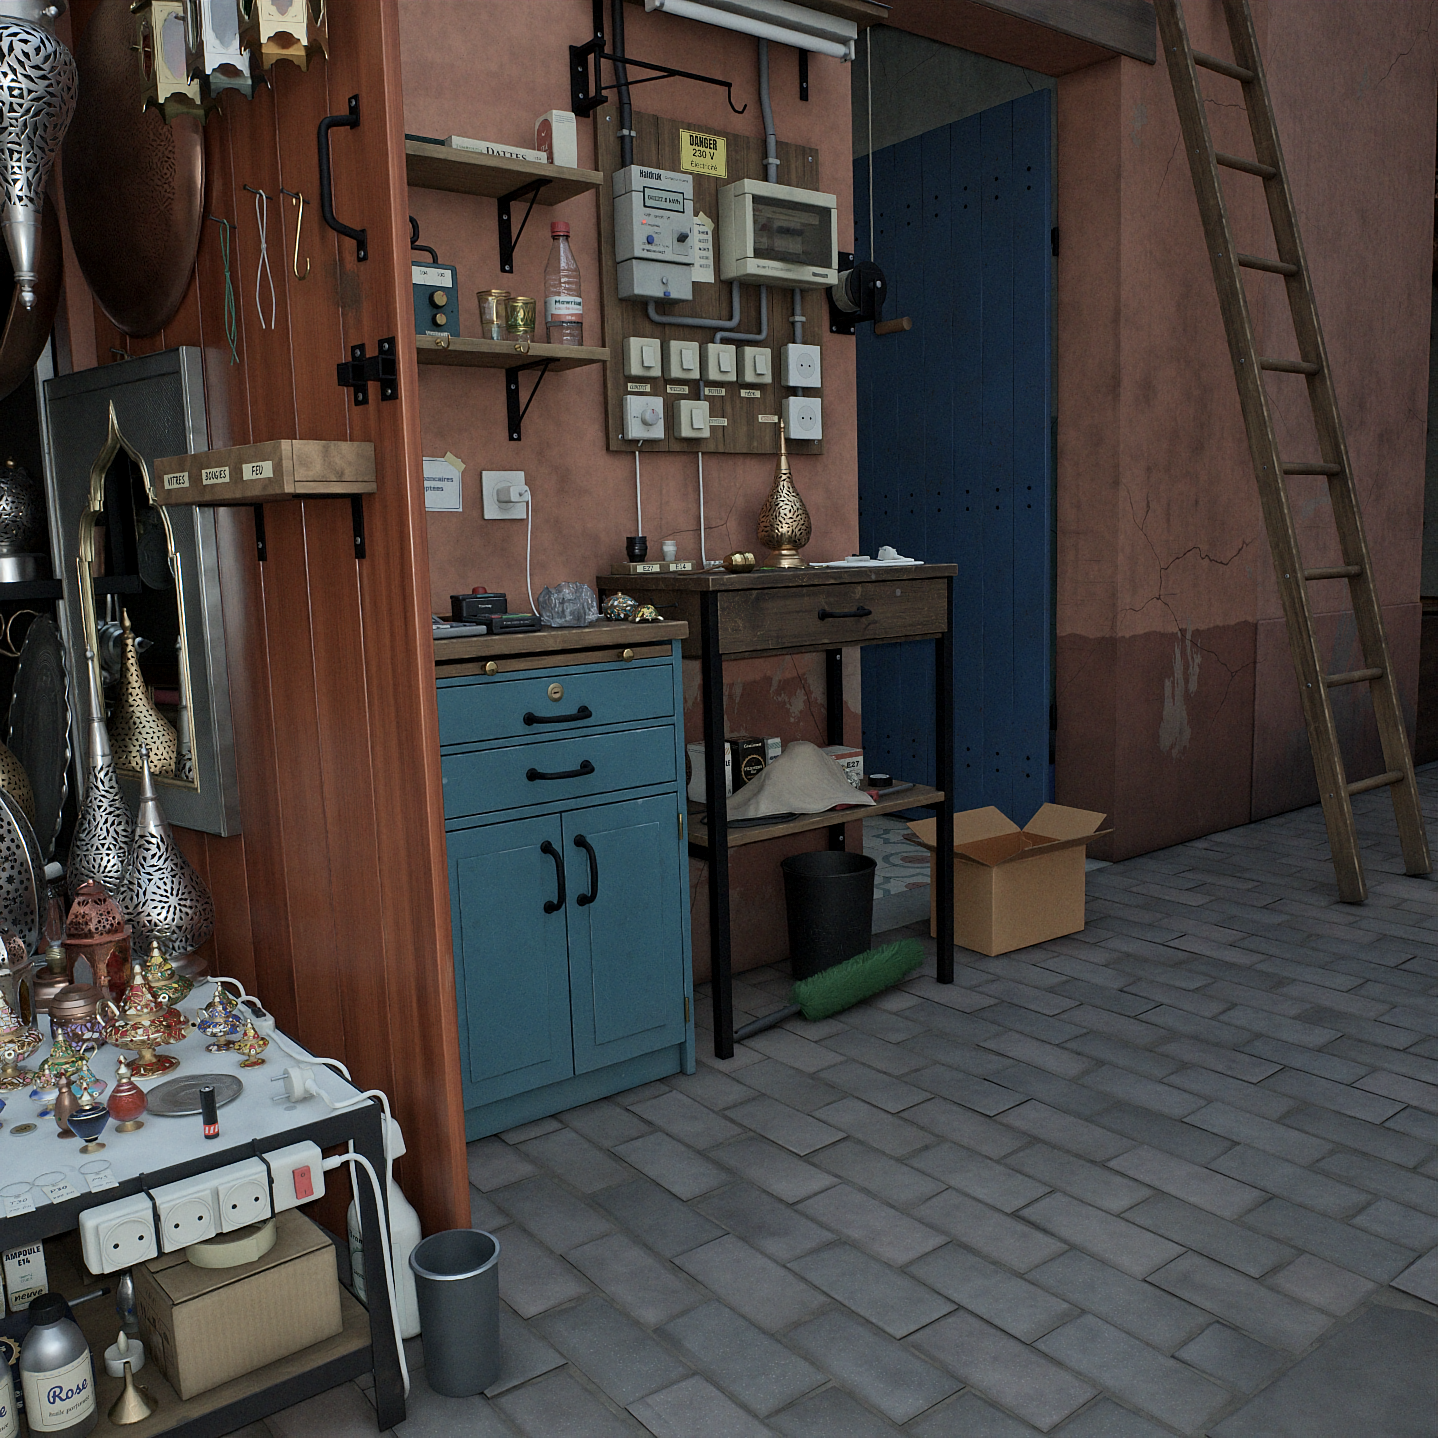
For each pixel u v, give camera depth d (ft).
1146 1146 6.222
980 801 12.558
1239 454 12.142
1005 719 12.178
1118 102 10.592
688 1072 7.241
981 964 8.944
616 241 7.675
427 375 7.119
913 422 12.726
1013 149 11.333
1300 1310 4.866
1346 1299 4.920
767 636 7.318
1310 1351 4.631
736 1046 7.649
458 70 7.042
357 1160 4.140
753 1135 6.519
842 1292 5.104
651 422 7.817
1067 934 9.527
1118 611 11.208
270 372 4.935
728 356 8.154
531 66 7.307
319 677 4.973
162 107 4.812
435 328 6.734
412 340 4.383
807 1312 4.995
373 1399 4.530
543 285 7.499
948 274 12.129
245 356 5.056
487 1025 6.406
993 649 12.203
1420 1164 5.956
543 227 7.460
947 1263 5.288
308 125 4.553
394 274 4.317
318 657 4.959
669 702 6.905
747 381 8.293
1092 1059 7.310
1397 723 10.693
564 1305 5.095
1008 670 12.080
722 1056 7.439
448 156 6.485
